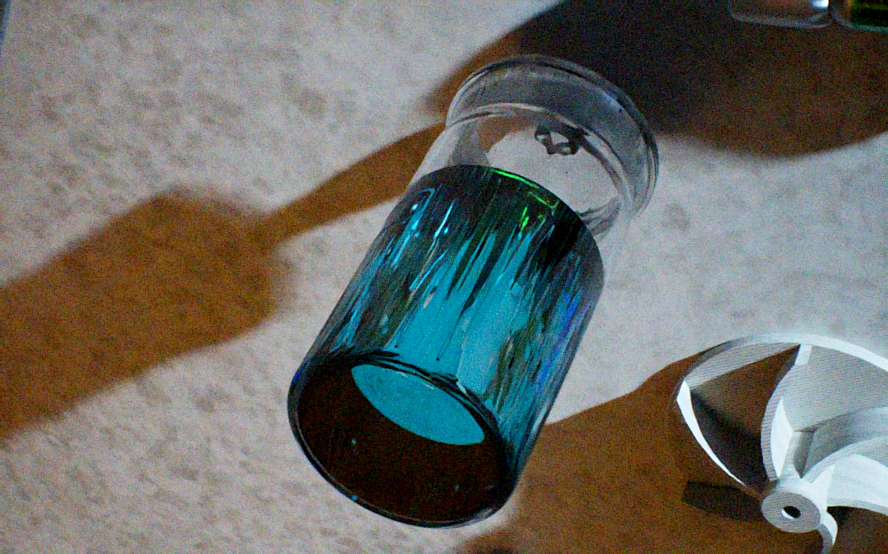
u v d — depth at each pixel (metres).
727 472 0.298
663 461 0.319
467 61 0.274
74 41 0.301
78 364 0.360
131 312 0.343
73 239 0.335
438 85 0.280
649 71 0.264
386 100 0.285
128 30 0.295
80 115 0.312
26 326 0.358
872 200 0.265
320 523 0.367
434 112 0.284
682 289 0.290
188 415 0.358
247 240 0.318
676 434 0.309
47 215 0.333
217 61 0.292
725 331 0.293
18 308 0.355
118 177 0.319
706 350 0.297
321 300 0.322
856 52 0.249
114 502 0.389
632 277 0.292
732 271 0.284
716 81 0.261
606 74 0.267
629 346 0.303
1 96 0.316
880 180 0.262
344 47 0.281
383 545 0.364
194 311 0.336
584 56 0.266
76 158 0.320
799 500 0.289
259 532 0.377
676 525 0.329
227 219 0.316
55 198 0.329
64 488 0.392
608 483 0.328
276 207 0.310
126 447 0.373
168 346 0.346
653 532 0.332
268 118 0.297
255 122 0.298
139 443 0.371
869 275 0.274
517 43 0.269
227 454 0.362
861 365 0.284
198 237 0.322
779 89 0.258
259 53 0.288
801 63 0.253
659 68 0.263
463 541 0.354
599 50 0.264
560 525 0.340
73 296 0.346
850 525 0.309
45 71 0.308
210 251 0.324
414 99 0.283
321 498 0.361
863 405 0.289
